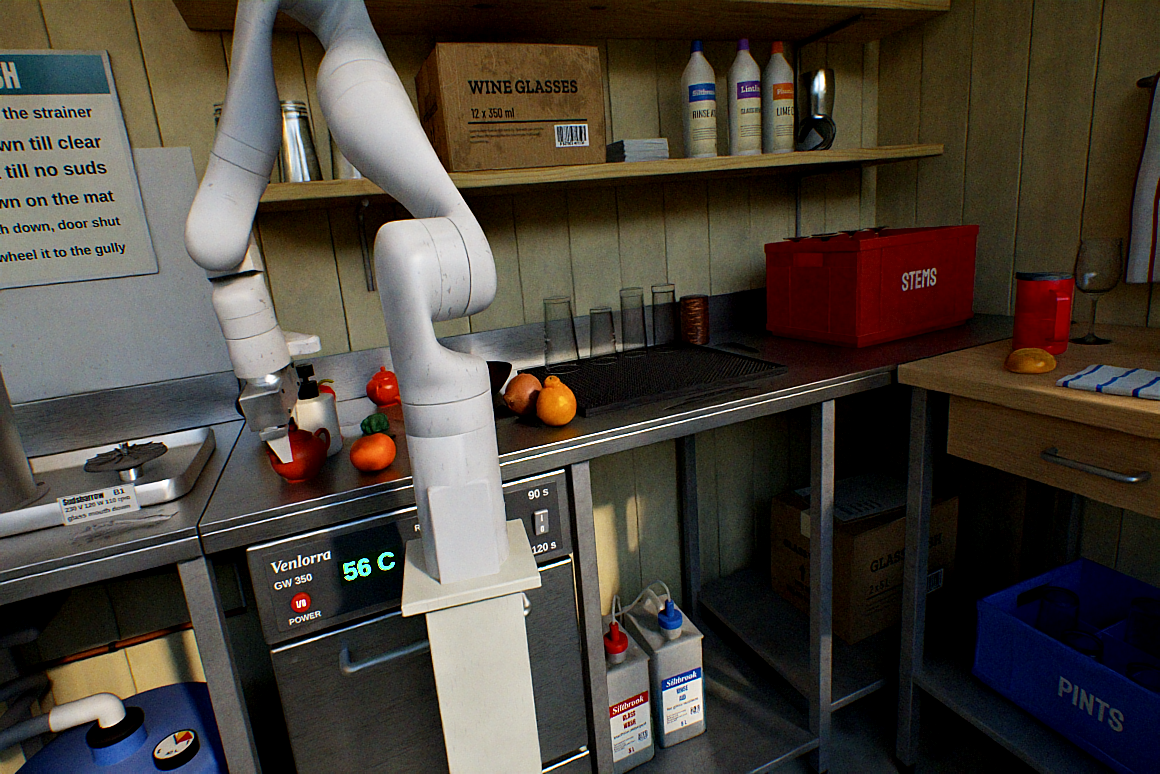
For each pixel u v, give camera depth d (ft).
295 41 4.132
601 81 4.107
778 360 4.488
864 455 6.759
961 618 5.313
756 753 4.485
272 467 3.281
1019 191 5.017
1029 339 3.905
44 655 4.204
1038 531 5.162
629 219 5.299
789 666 4.962
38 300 3.843
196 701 3.827
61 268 3.841
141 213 3.948
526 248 4.995
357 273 4.537
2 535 2.700
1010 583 5.616
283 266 4.342
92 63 3.724
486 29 4.408
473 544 2.027
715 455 6.128
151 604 4.401
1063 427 3.236
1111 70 4.320
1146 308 4.355
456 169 3.829
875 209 6.333
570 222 5.099
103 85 3.762
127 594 4.331
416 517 3.008
